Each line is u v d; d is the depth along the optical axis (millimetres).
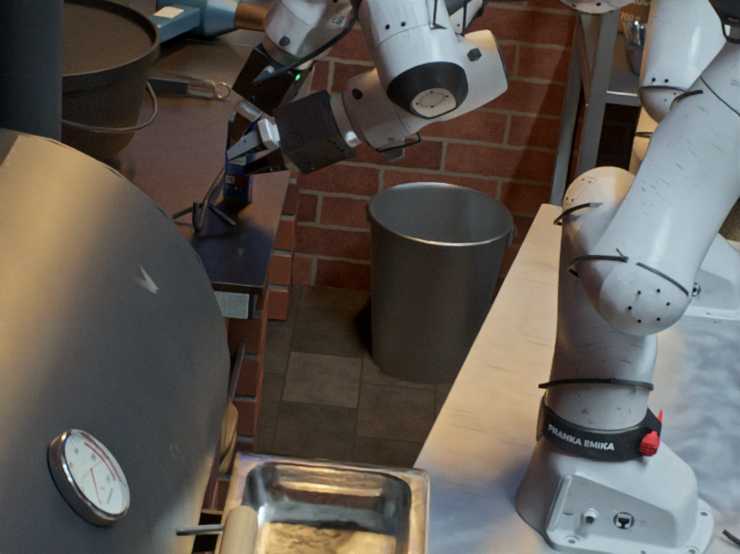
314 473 1625
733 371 2328
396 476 1618
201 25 2732
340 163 3772
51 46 1629
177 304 1522
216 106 2527
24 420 1222
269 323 3743
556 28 3605
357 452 3330
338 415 3441
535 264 2560
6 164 1509
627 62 3320
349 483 1626
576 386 1890
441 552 1916
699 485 2077
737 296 2455
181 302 1532
